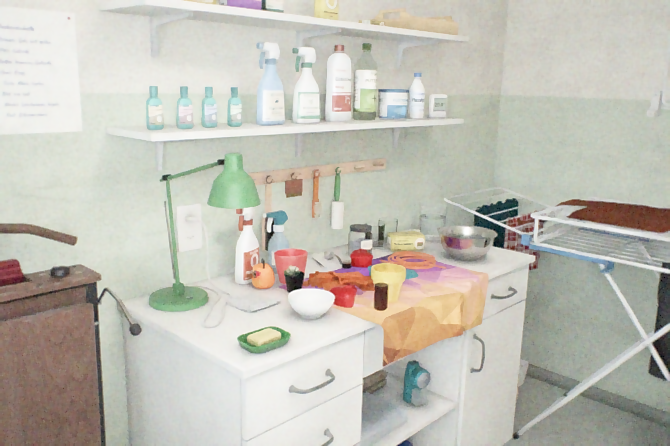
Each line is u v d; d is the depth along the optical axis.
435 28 2.283
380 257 2.277
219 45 1.877
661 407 2.796
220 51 1.884
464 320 1.965
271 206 2.098
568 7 2.832
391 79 2.490
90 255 1.693
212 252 1.991
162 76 1.758
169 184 1.727
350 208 2.443
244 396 1.408
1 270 1.369
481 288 2.070
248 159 2.032
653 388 2.809
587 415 2.862
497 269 2.166
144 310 1.706
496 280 2.188
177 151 1.835
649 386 2.820
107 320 1.764
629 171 2.747
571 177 2.936
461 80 2.853
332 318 1.681
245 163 2.026
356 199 2.460
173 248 1.751
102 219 1.701
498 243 2.869
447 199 2.938
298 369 1.517
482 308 2.100
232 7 1.607
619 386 2.917
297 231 2.252
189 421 1.601
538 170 3.047
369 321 1.669
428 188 2.808
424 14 2.572
